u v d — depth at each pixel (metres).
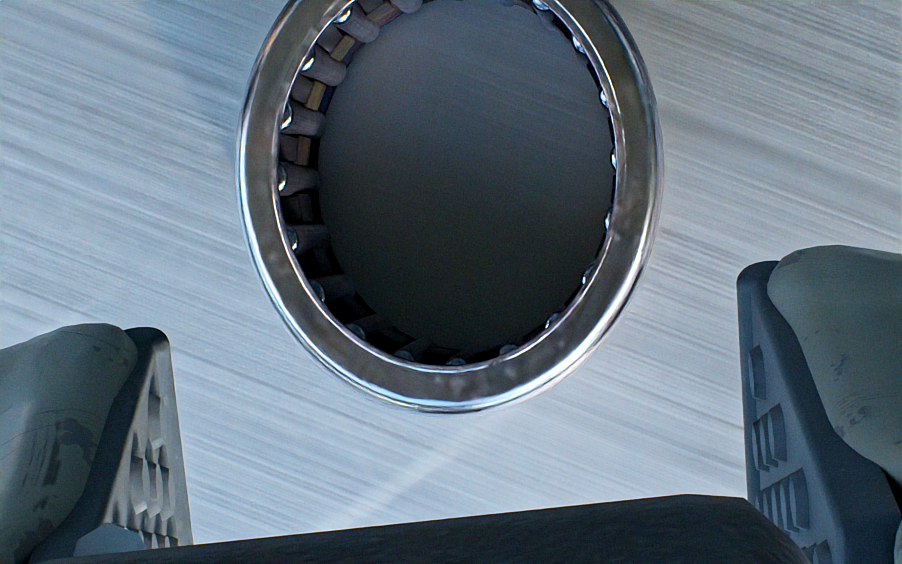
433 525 0.067
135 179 0.231
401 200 0.229
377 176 0.229
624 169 0.202
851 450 0.144
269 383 0.230
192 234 0.230
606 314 0.203
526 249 0.228
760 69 0.227
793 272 0.163
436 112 0.229
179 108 0.230
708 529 0.065
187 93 0.230
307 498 0.230
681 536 0.065
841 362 0.152
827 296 0.159
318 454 0.230
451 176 0.229
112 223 0.231
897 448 0.141
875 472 0.141
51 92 0.231
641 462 0.228
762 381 0.162
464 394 0.204
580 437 0.228
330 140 0.229
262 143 0.204
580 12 0.202
